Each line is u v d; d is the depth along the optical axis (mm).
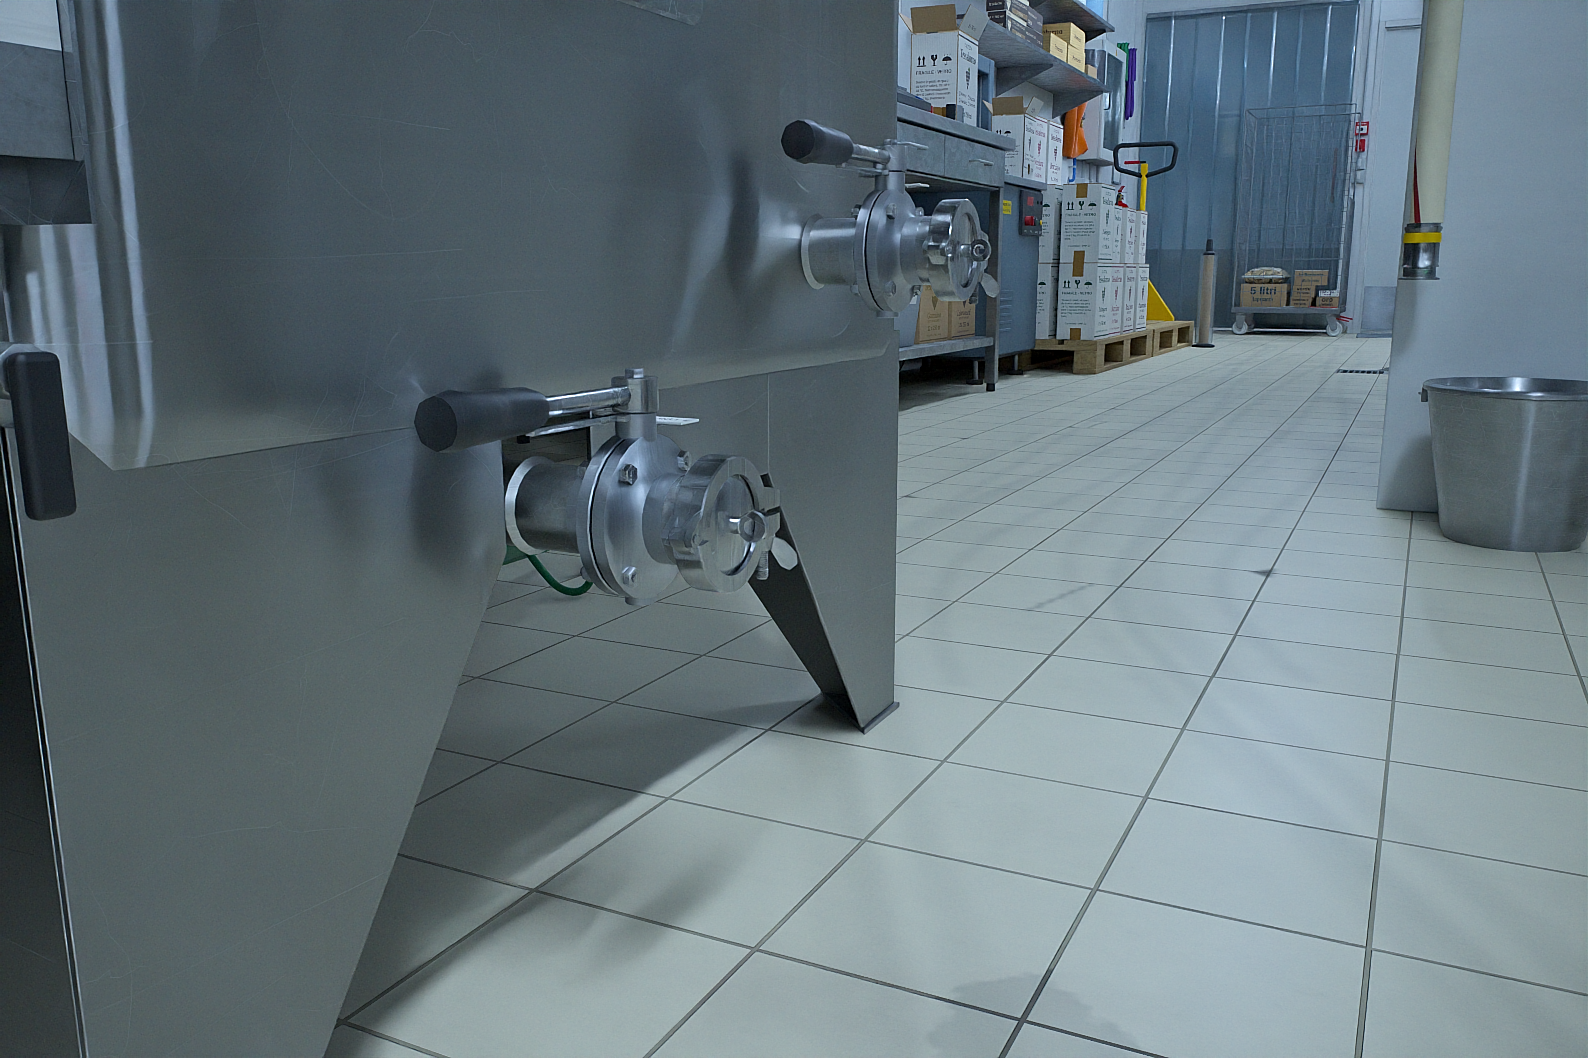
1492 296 2198
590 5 710
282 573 567
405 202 597
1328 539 2079
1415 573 1844
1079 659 1437
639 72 759
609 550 669
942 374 5422
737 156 872
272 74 524
